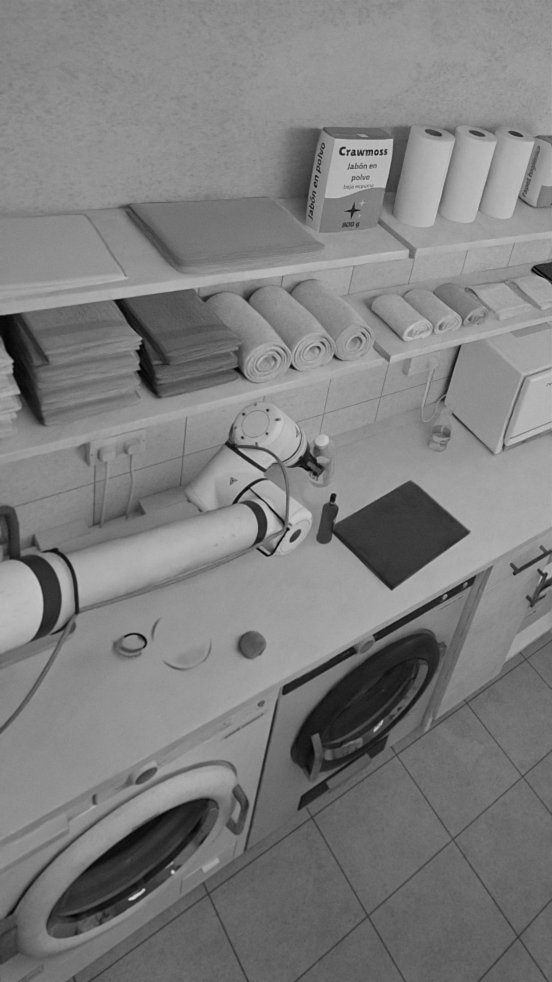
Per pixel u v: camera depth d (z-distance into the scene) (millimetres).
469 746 2448
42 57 1207
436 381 2464
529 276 2329
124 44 1281
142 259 1294
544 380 2256
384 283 2045
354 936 1935
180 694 1470
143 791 1524
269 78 1498
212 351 1423
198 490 1422
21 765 1292
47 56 1211
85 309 1323
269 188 1632
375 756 2309
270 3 1421
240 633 1615
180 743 1415
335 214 1571
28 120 1240
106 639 1519
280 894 1964
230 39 1403
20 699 1379
